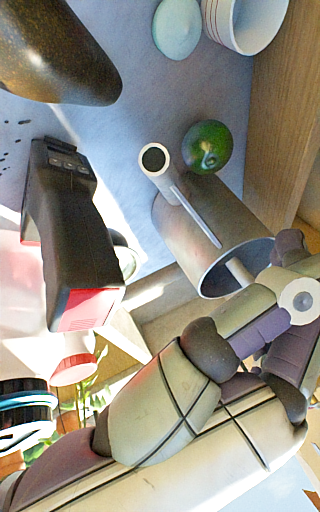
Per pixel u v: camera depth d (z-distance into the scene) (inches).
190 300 37.86
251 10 7.29
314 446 33.02
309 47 6.83
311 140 8.35
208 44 8.04
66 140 8.43
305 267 3.13
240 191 14.13
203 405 2.77
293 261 4.28
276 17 6.70
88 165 7.65
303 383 2.94
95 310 4.73
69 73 5.36
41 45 4.61
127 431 2.81
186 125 9.81
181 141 10.24
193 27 6.83
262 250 11.17
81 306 4.45
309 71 7.15
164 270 18.96
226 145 8.65
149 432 2.71
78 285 4.13
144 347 31.72
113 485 2.66
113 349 49.97
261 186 12.14
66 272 4.14
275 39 7.71
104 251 4.92
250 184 13.01
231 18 6.12
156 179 5.02
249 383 2.97
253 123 10.53
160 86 8.38
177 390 2.79
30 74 4.92
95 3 6.33
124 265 14.19
